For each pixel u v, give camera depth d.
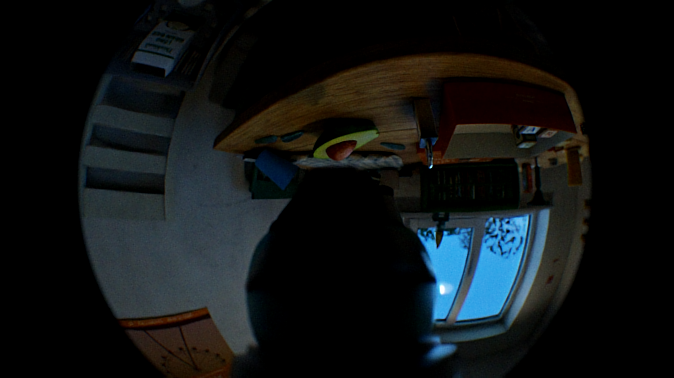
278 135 0.262
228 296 0.396
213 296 0.338
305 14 0.386
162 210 0.217
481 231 0.639
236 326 0.366
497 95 0.064
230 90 0.446
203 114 0.365
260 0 0.112
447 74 0.085
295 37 0.535
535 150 0.080
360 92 0.140
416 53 0.077
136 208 0.137
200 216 0.372
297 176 0.732
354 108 0.174
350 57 0.107
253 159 0.369
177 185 0.301
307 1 0.306
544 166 0.181
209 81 0.350
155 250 0.191
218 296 0.357
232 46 0.381
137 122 0.113
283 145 0.324
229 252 0.456
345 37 0.552
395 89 0.127
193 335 0.166
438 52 0.067
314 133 0.260
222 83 0.404
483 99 0.075
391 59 0.089
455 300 0.635
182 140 0.308
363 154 0.369
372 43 0.579
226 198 0.473
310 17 0.408
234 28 0.165
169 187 0.237
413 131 0.226
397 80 0.113
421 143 0.150
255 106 0.185
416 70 0.094
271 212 0.669
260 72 0.325
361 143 0.238
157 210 0.202
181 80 0.159
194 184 0.359
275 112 0.178
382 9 0.335
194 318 0.218
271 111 0.174
